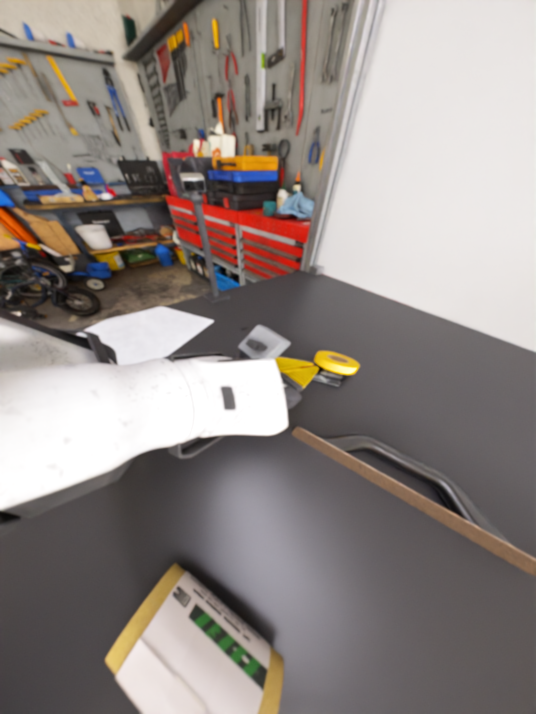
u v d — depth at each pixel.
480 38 0.334
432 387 0.404
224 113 1.488
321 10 0.861
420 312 0.609
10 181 2.049
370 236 0.618
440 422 0.349
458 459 0.305
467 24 0.336
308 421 0.350
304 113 1.107
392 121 0.457
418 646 0.186
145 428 0.124
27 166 2.078
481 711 0.164
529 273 0.425
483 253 0.459
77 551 0.232
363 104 0.478
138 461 0.303
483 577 0.218
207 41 1.300
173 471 0.293
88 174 2.293
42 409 0.095
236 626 0.172
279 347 0.185
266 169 1.250
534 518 0.254
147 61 1.784
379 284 0.675
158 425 0.130
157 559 0.227
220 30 1.206
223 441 0.325
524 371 0.435
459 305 0.543
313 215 0.680
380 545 0.236
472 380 0.417
